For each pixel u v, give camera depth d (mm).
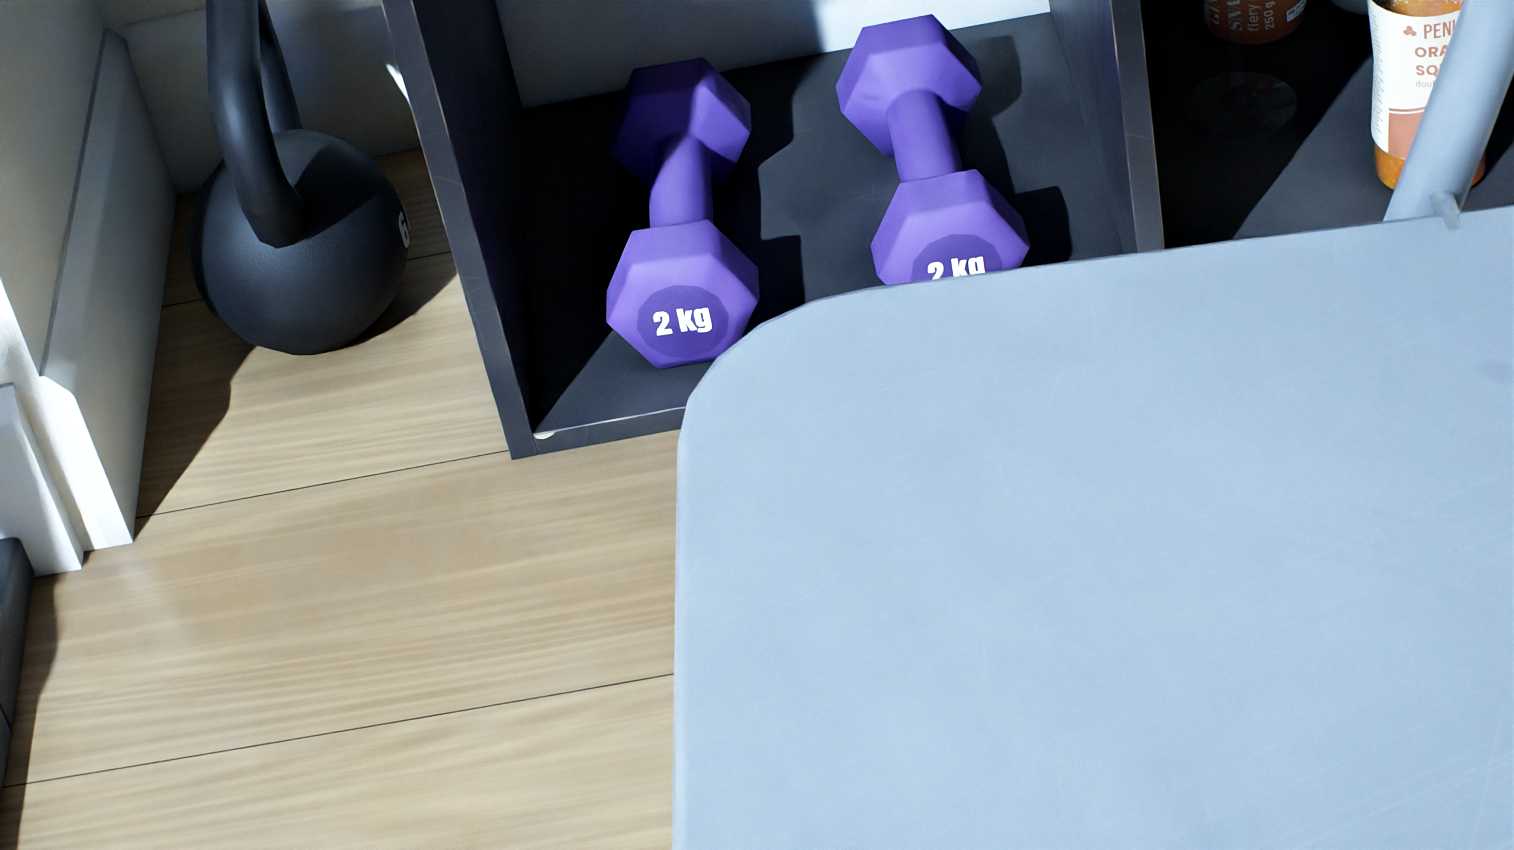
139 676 1480
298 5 1744
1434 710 727
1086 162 1654
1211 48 1720
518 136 1742
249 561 1534
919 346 870
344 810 1383
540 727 1404
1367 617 755
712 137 1657
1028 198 1637
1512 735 716
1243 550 782
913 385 857
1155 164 1473
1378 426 811
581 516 1517
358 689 1446
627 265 1540
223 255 1604
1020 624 775
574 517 1518
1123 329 861
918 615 783
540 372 1591
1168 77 1704
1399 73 1529
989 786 732
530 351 1607
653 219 1602
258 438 1613
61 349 1513
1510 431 801
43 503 1522
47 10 1626
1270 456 809
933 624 780
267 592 1513
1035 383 849
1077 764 733
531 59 1775
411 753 1405
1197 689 746
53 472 1528
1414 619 752
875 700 762
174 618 1509
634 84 1661
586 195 1711
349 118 1791
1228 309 861
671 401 1553
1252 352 844
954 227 1522
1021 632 772
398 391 1624
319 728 1429
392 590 1498
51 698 1478
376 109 1788
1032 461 823
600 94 1792
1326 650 749
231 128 1510
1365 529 781
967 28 1779
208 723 1445
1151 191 1483
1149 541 791
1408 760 716
